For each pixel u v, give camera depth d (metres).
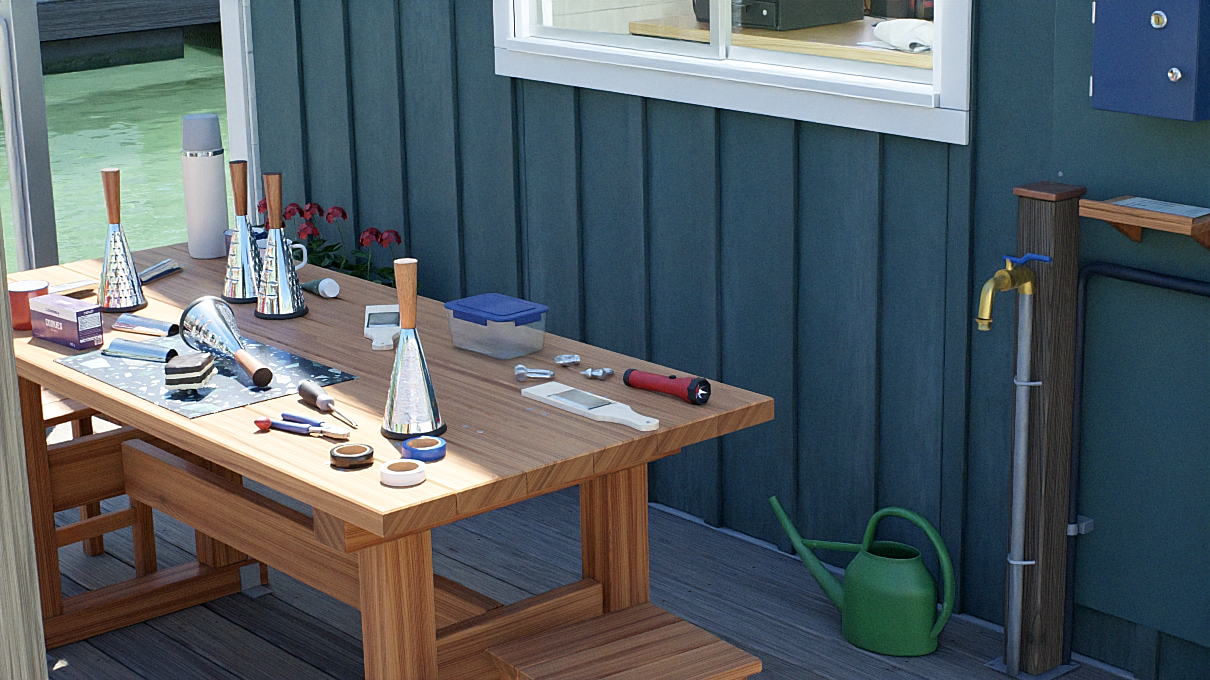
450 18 5.451
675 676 3.149
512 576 4.758
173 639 4.463
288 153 6.208
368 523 3.003
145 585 4.559
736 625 4.461
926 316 4.413
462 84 5.491
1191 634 4.022
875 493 4.611
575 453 3.210
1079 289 4.000
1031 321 3.973
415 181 5.738
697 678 3.140
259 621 4.532
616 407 3.402
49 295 3.952
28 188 5.917
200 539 4.667
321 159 6.077
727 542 4.940
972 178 4.232
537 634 3.313
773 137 4.656
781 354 4.743
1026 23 4.067
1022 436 4.030
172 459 4.295
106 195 4.087
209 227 4.537
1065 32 3.977
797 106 4.535
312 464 3.184
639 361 3.700
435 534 5.030
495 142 5.431
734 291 4.849
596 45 5.059
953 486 4.422
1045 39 4.040
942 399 4.426
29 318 3.990
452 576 4.766
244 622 4.528
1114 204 3.791
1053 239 3.919
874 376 4.536
